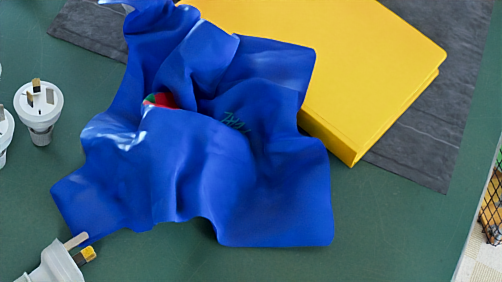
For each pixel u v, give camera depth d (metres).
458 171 0.686
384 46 0.730
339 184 0.684
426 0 0.802
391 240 0.651
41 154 0.710
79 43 0.778
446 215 0.662
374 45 0.731
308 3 0.762
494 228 1.479
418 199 0.672
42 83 0.686
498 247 1.499
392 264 0.639
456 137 0.705
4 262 0.653
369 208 0.670
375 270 0.636
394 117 0.715
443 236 0.651
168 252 0.654
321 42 0.736
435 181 0.679
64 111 0.736
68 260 0.612
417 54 0.724
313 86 0.710
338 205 0.673
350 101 0.699
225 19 0.756
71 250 0.657
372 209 0.669
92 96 0.744
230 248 0.654
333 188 0.682
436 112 0.721
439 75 0.746
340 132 0.682
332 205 0.673
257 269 0.642
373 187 0.681
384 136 0.708
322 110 0.695
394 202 0.672
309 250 0.650
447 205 0.667
